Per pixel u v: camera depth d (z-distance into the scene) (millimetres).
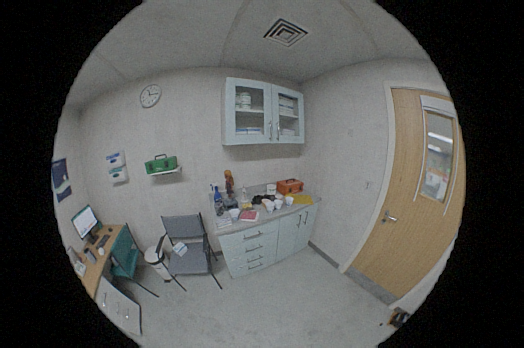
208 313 549
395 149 474
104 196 530
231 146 1135
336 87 816
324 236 1252
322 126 1127
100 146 424
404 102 277
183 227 971
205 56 620
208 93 893
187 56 542
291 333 354
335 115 942
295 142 1110
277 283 982
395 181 500
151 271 795
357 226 841
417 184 303
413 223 296
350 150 881
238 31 392
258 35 448
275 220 965
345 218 983
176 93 757
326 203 1224
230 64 826
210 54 609
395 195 499
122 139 593
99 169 458
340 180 1031
